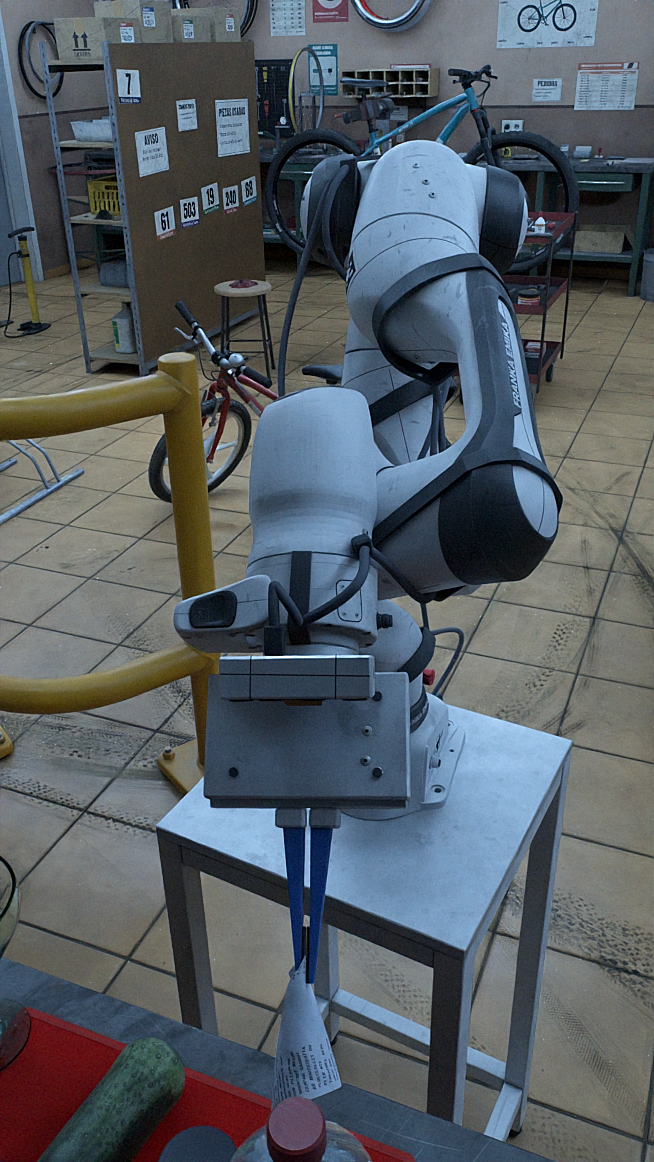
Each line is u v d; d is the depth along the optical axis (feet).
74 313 22.682
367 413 2.195
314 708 1.996
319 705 1.966
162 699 9.137
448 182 2.630
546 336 20.072
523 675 9.362
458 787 3.925
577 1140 5.408
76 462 14.456
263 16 25.115
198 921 4.024
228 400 11.991
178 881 3.856
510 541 2.081
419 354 2.604
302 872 1.952
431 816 3.781
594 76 22.902
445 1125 2.454
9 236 20.002
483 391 2.229
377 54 24.489
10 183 24.748
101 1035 2.680
